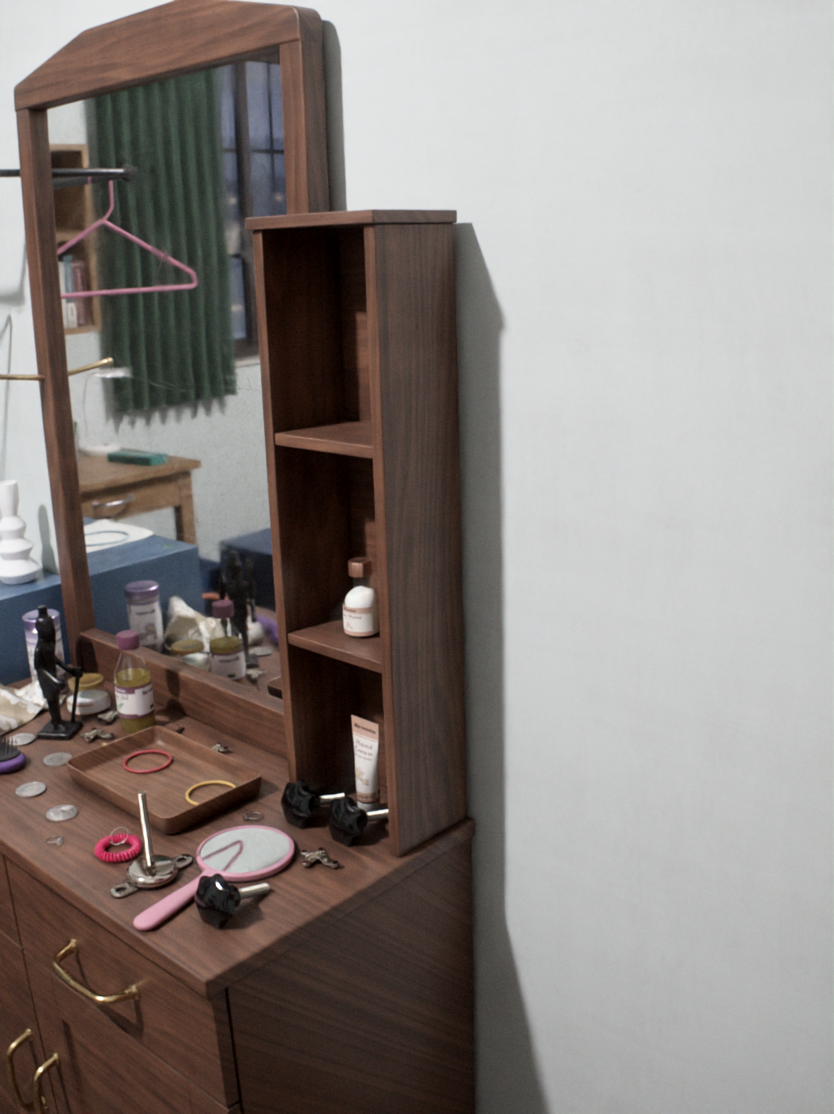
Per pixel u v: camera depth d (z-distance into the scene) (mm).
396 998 1292
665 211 1012
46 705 1685
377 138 1227
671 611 1106
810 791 1041
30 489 1944
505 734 1296
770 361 977
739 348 994
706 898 1151
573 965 1304
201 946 1096
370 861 1252
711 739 1106
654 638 1127
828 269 921
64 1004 1330
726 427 1021
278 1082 1155
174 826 1309
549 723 1247
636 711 1162
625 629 1149
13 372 1898
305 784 1332
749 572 1038
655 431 1073
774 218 943
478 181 1148
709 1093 1203
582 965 1294
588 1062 1323
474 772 1345
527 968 1358
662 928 1200
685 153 985
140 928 1117
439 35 1137
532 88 1077
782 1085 1132
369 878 1217
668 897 1185
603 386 1102
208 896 1121
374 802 1340
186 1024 1115
